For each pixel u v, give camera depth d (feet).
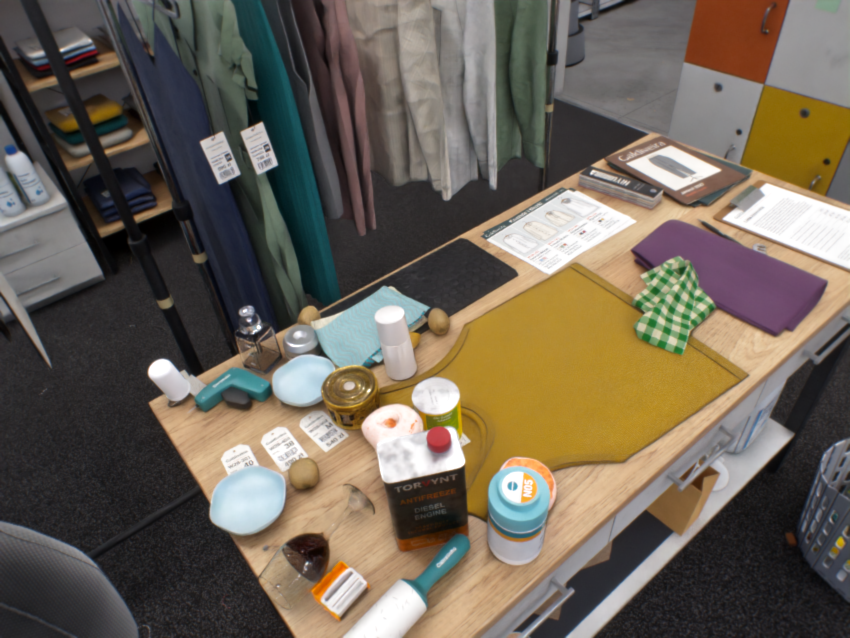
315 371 3.910
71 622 2.516
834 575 5.522
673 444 3.370
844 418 6.942
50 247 8.899
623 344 3.914
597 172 5.241
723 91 8.775
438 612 2.815
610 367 3.785
